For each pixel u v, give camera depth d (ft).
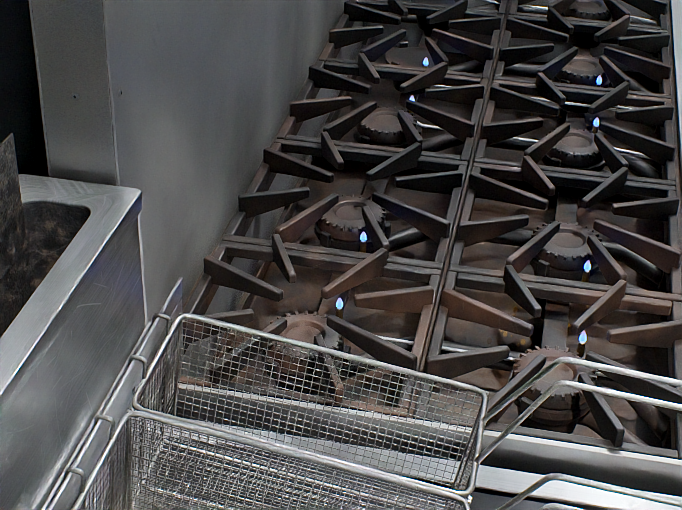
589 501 4.151
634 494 3.162
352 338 4.681
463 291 6.202
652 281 5.743
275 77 6.084
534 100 6.386
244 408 4.456
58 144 4.012
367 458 4.300
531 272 6.365
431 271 5.146
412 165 5.955
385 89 8.170
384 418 4.353
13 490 3.270
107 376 3.899
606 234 5.368
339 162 5.771
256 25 5.570
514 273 5.014
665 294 5.050
